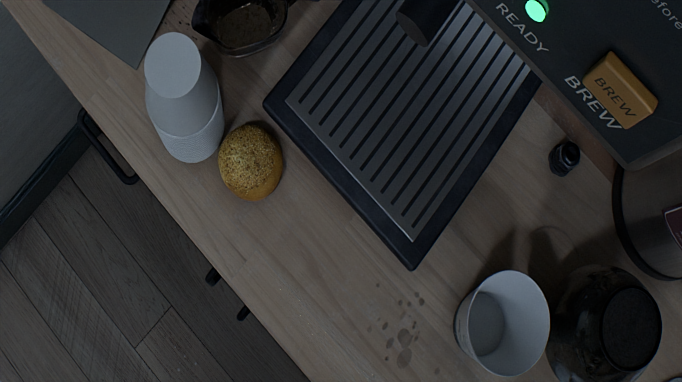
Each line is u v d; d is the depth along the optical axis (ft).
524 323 2.273
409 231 2.510
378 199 2.563
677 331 2.307
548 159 2.598
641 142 0.859
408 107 2.647
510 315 2.384
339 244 2.641
